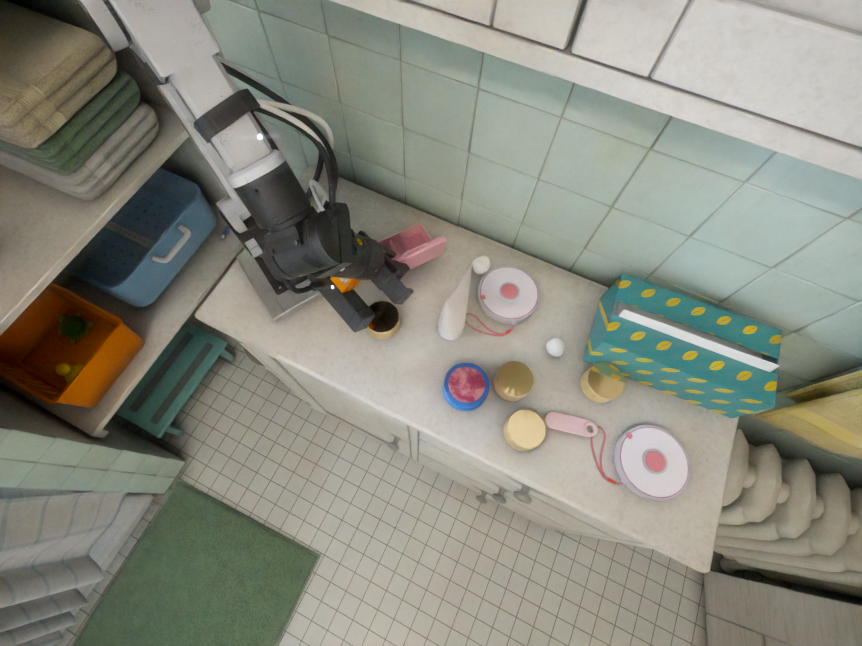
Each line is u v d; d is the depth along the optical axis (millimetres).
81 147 771
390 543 1319
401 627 1236
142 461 1195
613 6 263
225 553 1296
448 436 632
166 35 353
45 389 993
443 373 670
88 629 1216
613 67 297
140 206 1248
